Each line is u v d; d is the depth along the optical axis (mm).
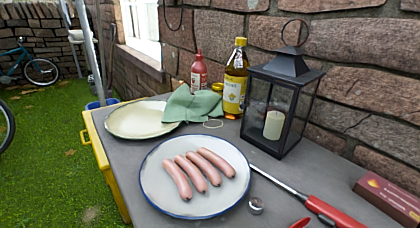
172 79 1237
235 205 359
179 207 336
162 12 1132
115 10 1974
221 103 671
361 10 411
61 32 3061
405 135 398
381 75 403
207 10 810
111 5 2002
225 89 614
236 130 586
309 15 499
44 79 3159
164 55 1253
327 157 488
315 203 345
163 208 328
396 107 395
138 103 687
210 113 650
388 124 418
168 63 1229
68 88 2958
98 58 3535
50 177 1434
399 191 366
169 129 548
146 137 501
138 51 1852
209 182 400
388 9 375
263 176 425
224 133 569
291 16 538
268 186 401
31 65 3018
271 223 330
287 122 420
